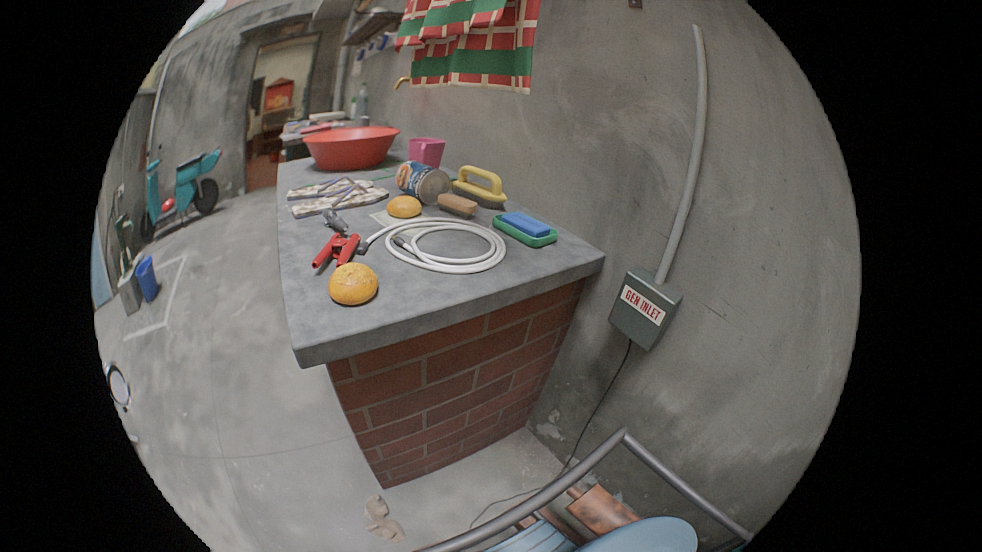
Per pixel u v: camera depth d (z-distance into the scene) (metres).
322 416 0.924
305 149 1.245
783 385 0.248
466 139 0.947
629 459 0.636
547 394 0.891
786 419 0.204
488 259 0.530
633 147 0.508
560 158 0.671
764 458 0.226
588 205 0.643
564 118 0.625
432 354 0.512
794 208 0.220
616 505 0.413
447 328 0.500
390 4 1.217
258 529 0.357
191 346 0.930
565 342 0.790
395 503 0.696
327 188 0.752
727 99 0.281
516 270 0.525
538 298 0.609
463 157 0.984
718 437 0.396
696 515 0.368
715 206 0.392
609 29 0.420
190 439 0.502
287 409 0.898
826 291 0.145
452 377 0.582
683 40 0.288
